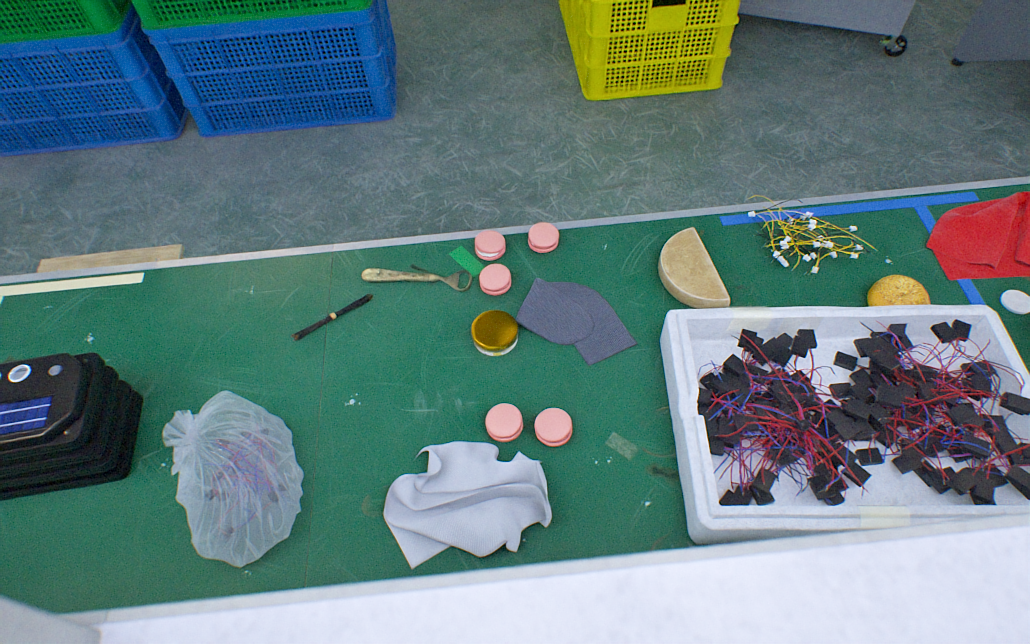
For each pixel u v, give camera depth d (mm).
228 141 2328
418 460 796
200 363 892
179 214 2124
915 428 747
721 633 354
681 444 756
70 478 780
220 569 731
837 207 1006
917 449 713
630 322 900
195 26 1999
